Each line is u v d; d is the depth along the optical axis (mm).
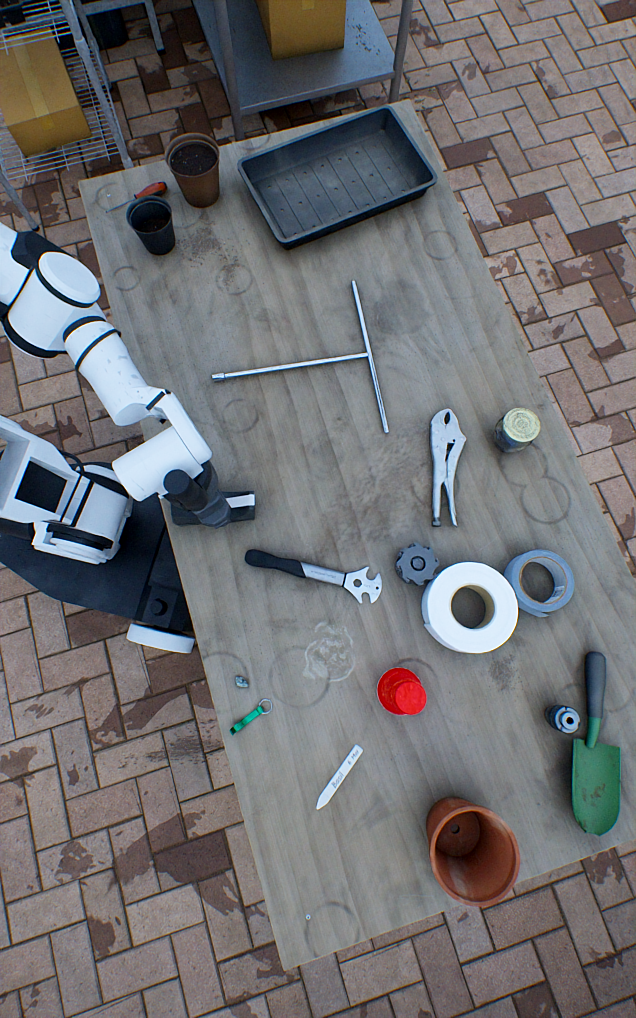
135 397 703
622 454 1889
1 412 1920
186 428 700
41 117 1852
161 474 702
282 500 1015
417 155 1162
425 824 879
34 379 1953
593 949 1517
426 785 893
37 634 1728
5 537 1612
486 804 887
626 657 946
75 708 1672
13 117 1846
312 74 2004
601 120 2262
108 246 1154
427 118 2259
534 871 862
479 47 2360
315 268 1143
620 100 2289
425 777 896
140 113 2261
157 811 1601
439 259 1150
